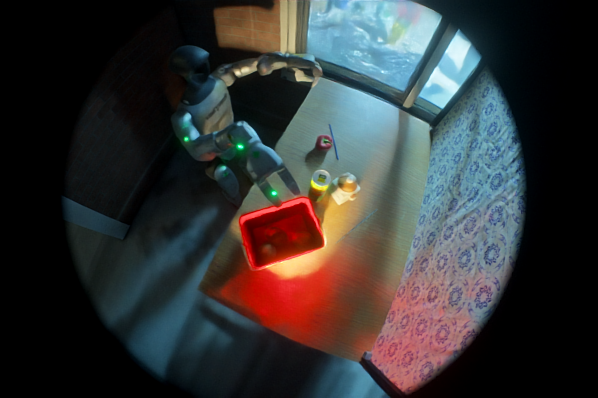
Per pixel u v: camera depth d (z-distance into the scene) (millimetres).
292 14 936
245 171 1548
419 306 600
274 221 895
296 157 1014
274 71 1365
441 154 910
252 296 795
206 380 1223
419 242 818
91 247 1536
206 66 633
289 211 851
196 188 1781
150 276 1499
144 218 1670
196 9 1035
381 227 905
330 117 1105
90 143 995
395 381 468
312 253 862
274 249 804
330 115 1110
